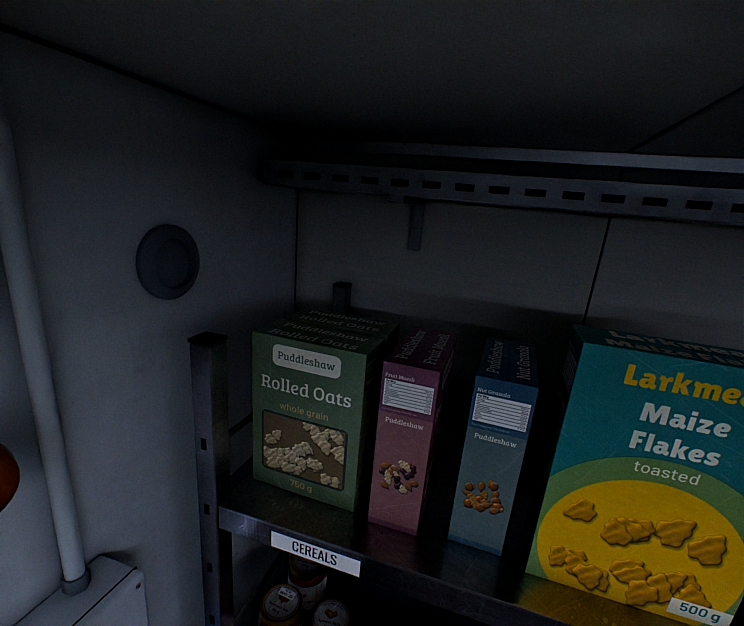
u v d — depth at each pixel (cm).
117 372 50.1
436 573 44.5
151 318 53.6
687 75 30.9
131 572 49.8
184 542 68.4
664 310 69.7
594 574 42.9
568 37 26.4
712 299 67.2
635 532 40.3
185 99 52.7
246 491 54.1
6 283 37.1
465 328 81.2
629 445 38.3
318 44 31.5
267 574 72.9
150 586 62.3
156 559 62.6
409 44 29.9
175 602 68.9
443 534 49.9
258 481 56.1
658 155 64.0
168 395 59.0
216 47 34.2
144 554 59.9
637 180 66.0
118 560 55.4
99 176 43.6
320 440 50.6
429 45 29.7
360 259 84.2
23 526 42.4
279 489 55.0
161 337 55.8
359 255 84.0
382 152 76.8
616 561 41.8
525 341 78.3
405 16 25.5
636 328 71.8
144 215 49.9
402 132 65.3
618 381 37.2
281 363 49.6
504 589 43.3
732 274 65.4
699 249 65.9
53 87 38.0
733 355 37.3
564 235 71.4
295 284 90.4
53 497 42.5
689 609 40.8
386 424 46.3
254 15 27.4
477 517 47.1
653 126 47.0
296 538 48.7
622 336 40.3
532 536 44.6
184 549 68.7
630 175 66.1
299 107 54.0
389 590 80.6
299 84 43.1
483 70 33.8
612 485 39.8
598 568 42.6
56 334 42.2
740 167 61.3
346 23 27.3
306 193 84.0
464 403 83.9
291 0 24.8
